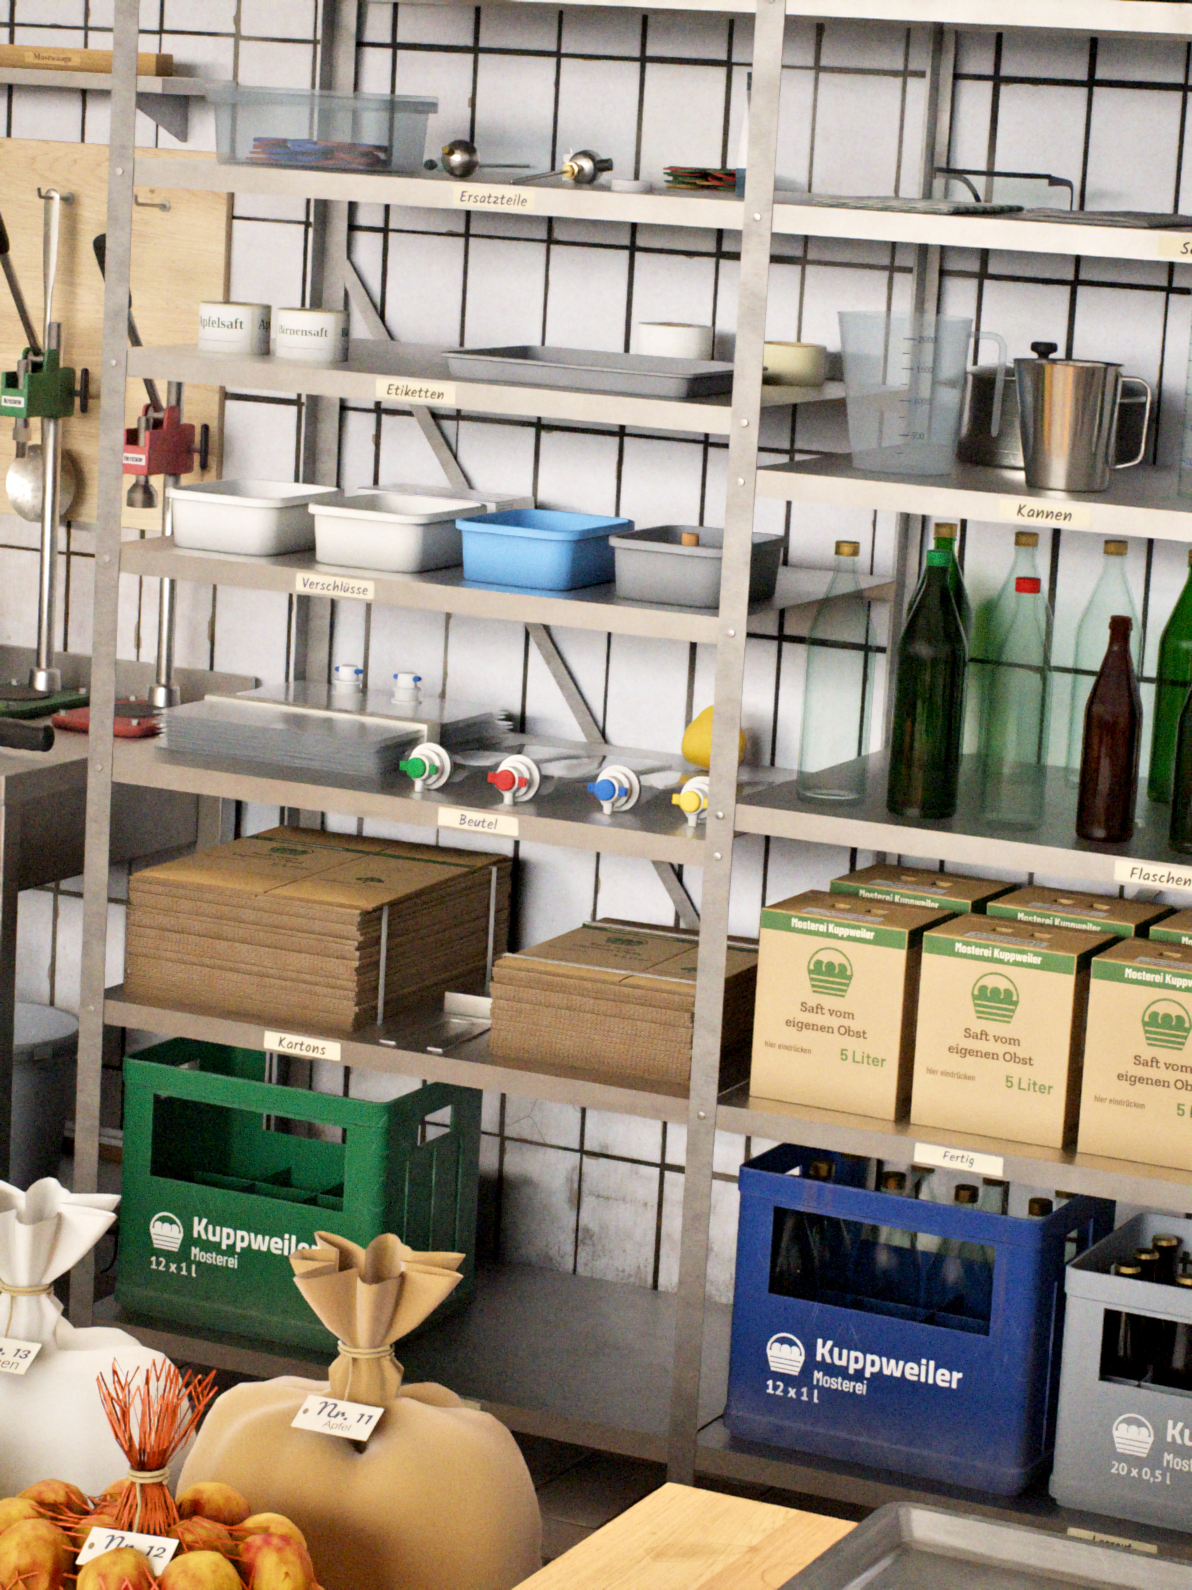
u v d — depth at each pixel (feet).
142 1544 10.938
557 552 16.360
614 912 18.366
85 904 17.313
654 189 16.621
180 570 16.901
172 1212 17.498
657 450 17.971
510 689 18.445
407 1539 11.845
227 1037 17.104
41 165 19.083
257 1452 12.062
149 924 17.380
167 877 17.271
